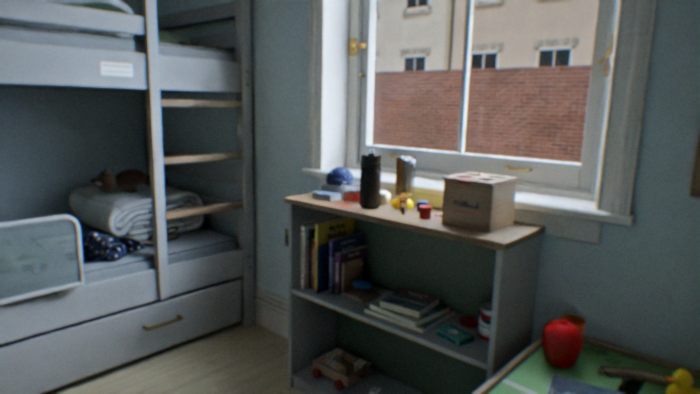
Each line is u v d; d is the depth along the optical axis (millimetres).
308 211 1955
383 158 2127
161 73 2059
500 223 1464
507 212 1490
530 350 1384
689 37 1245
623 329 1429
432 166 1968
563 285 1529
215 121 2660
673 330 1346
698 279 1294
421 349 1887
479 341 1546
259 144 2434
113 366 2076
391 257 1930
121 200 2402
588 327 1494
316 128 2142
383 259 1958
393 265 1928
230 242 2472
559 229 1502
